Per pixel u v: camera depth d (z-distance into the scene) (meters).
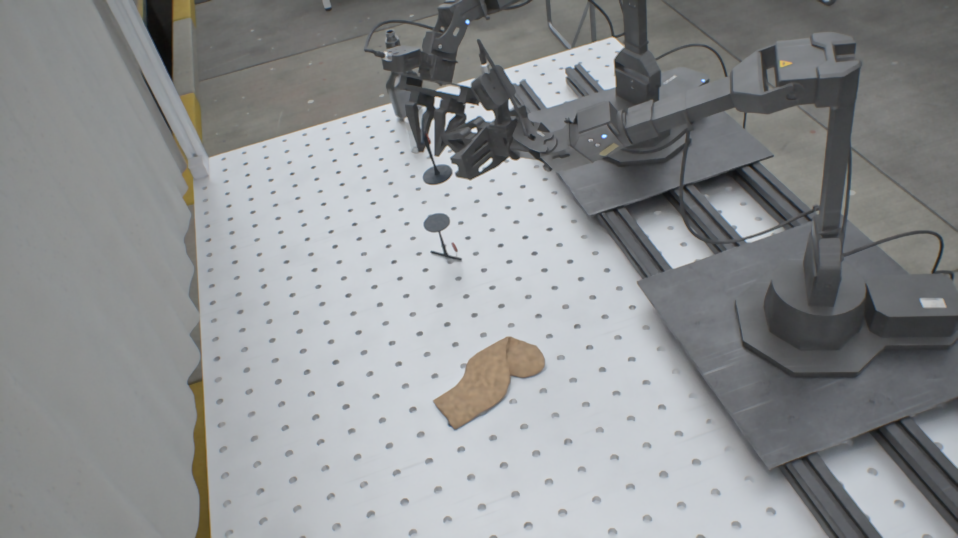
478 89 0.996
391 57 1.063
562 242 1.398
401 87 1.191
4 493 0.634
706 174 1.405
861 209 2.519
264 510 1.083
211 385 1.272
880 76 3.055
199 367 2.328
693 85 1.530
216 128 3.563
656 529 0.975
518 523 1.010
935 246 2.351
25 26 1.056
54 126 1.007
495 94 0.992
